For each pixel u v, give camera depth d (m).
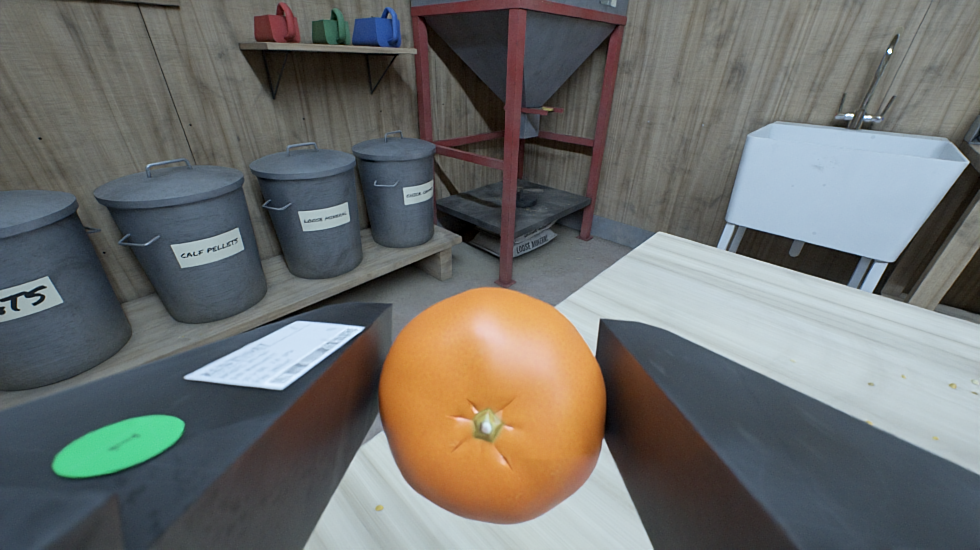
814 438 0.050
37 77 1.104
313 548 0.213
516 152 1.716
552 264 2.267
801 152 1.279
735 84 1.818
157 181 1.145
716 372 0.069
